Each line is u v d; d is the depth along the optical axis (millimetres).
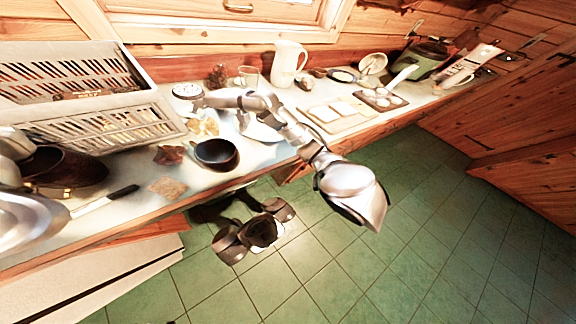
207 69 559
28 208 95
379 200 154
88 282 390
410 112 722
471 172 1800
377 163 1669
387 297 964
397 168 1678
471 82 1207
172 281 839
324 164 240
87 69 361
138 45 423
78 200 283
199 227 1015
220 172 319
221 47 528
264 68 674
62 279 350
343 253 1072
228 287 863
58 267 358
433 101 848
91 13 330
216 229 1025
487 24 1436
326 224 1173
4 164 108
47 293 317
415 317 928
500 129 1713
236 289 864
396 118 666
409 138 2064
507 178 1586
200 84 566
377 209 148
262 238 344
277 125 295
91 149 302
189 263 897
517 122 1599
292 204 1222
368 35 817
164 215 303
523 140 1634
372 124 605
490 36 1456
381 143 1892
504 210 1578
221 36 485
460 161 1952
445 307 985
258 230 380
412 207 1404
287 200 1235
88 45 328
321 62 811
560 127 1430
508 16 1338
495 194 1698
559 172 1322
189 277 860
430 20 958
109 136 303
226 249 419
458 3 936
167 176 339
